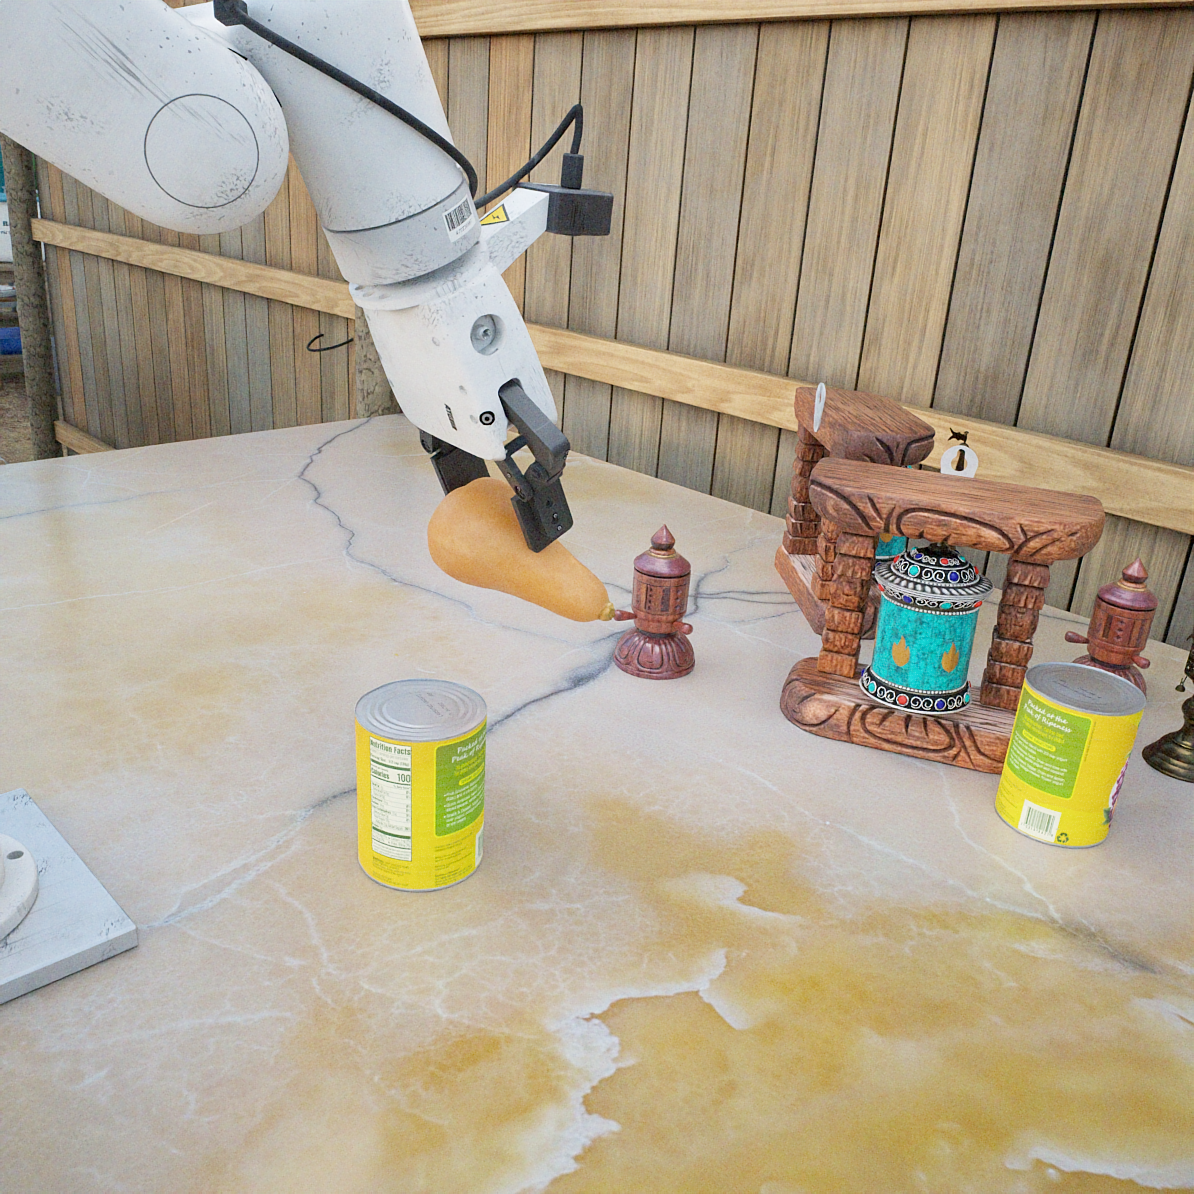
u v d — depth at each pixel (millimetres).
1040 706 697
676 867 666
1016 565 796
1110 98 1265
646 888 645
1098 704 687
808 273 1616
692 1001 559
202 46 400
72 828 661
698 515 1352
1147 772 815
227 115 411
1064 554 734
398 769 597
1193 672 813
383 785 604
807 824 720
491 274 539
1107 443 1362
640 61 1751
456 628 981
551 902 627
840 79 1508
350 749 772
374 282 527
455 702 634
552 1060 516
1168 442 1306
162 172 412
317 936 586
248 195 432
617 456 1991
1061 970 598
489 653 937
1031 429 1425
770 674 934
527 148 1981
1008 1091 514
